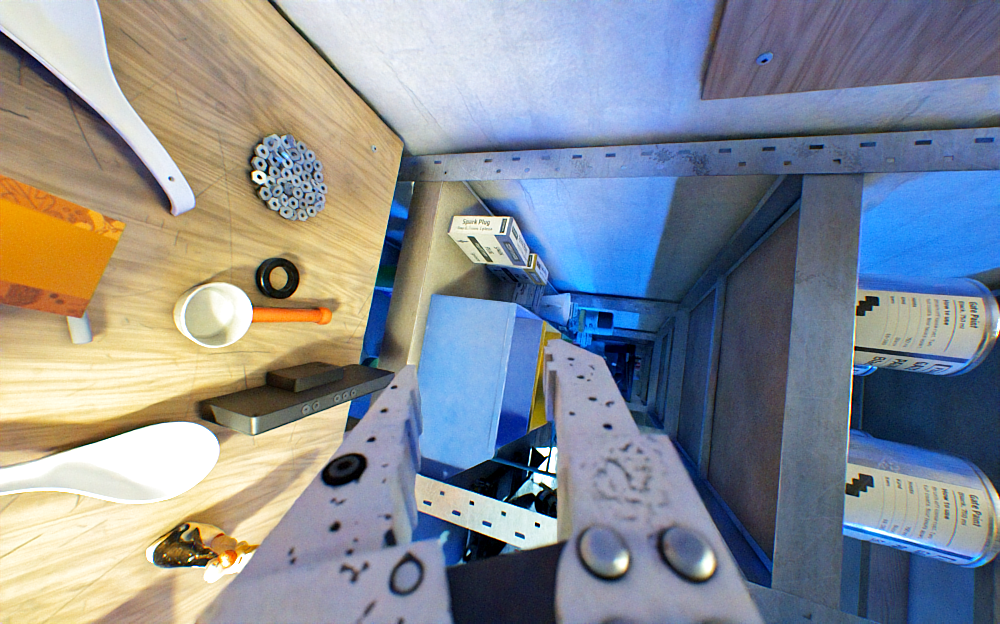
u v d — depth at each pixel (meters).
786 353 0.414
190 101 0.245
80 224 0.118
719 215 0.539
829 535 0.290
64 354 0.204
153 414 0.246
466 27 0.293
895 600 1.674
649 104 0.343
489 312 0.448
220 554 0.253
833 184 0.327
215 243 0.270
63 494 0.210
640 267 0.860
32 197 0.108
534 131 0.412
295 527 0.057
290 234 0.326
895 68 0.249
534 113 0.382
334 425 0.404
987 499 0.288
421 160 0.487
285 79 0.305
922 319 0.321
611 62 0.303
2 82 0.174
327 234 0.365
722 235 0.607
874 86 0.285
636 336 2.045
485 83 0.351
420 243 0.470
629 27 0.270
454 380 0.451
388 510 0.059
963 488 0.295
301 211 0.326
